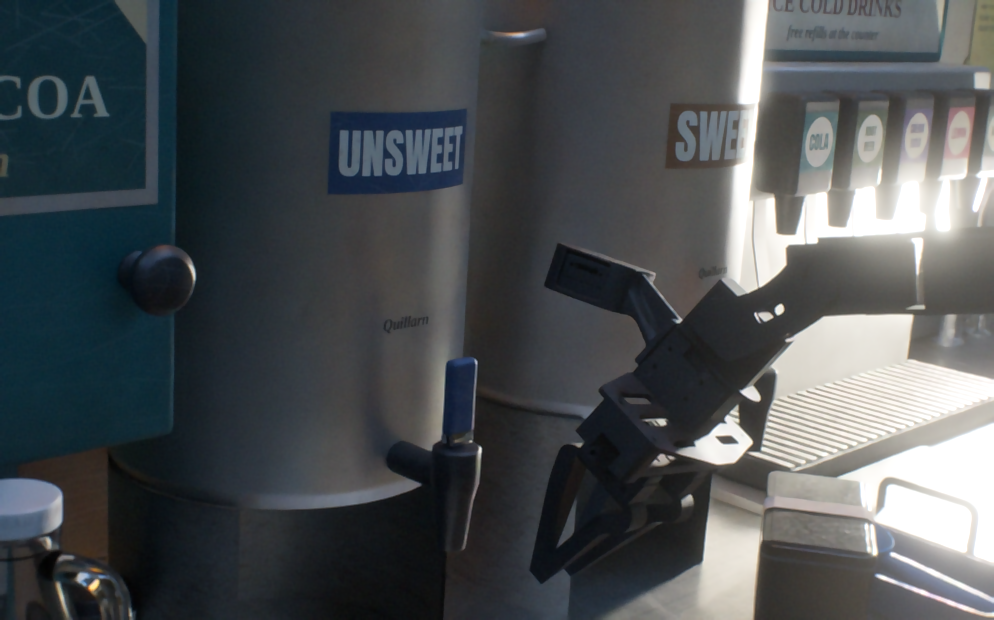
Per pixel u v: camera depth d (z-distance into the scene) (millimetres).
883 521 1391
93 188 666
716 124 1117
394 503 1134
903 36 1769
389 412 924
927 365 1904
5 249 641
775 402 1683
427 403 950
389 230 893
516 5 1099
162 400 718
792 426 1596
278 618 1143
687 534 1345
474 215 1163
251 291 874
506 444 1170
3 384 653
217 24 841
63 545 1205
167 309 673
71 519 1205
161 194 693
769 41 1565
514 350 1148
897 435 1603
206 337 884
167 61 681
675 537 1363
